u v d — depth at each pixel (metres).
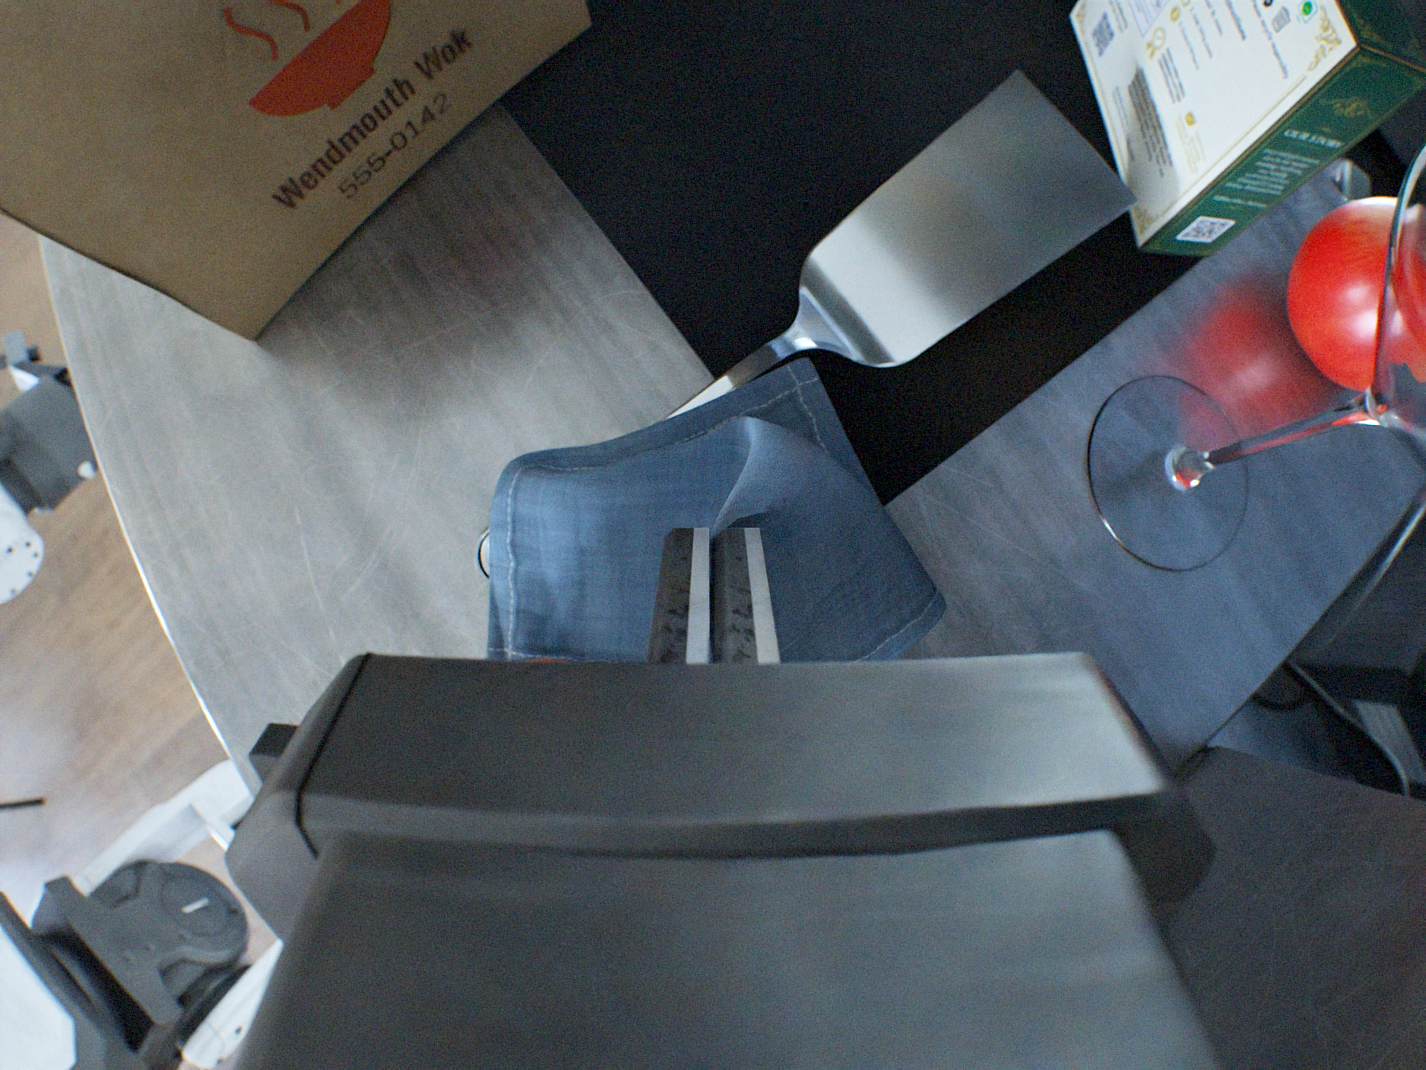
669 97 0.252
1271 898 0.144
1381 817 0.134
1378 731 0.361
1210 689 0.227
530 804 0.059
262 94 0.169
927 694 0.073
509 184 0.253
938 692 0.073
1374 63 0.117
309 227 0.229
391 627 0.235
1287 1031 0.106
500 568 0.229
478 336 0.246
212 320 0.222
